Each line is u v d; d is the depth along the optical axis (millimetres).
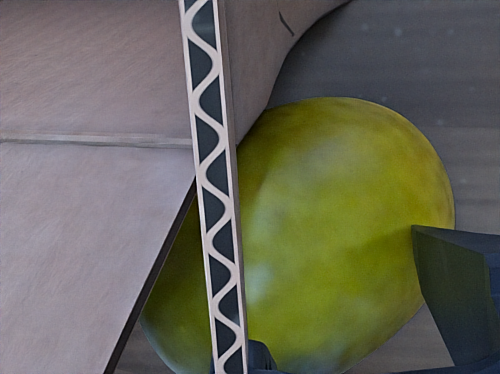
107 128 207
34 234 175
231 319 103
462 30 316
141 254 167
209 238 99
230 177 97
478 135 328
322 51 331
